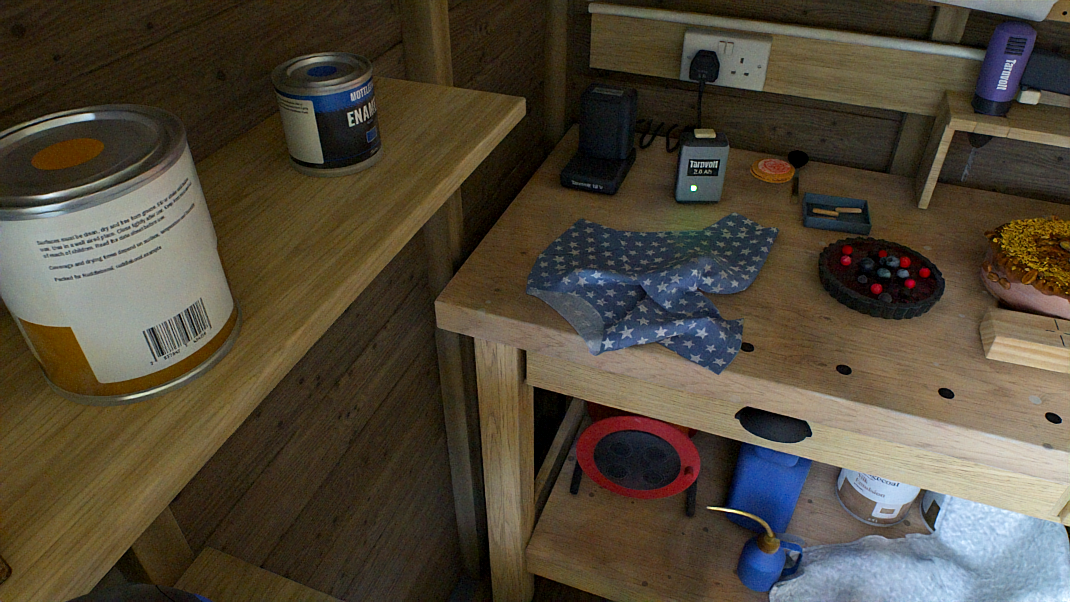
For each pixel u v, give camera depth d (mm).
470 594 1628
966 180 1301
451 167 566
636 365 951
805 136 1365
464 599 1619
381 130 620
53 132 361
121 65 542
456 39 1052
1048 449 799
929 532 1441
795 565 1343
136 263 333
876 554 1348
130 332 347
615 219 1182
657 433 1352
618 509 1498
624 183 1274
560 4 1343
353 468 1044
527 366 1109
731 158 1346
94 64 520
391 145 597
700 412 1035
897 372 898
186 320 366
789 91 1272
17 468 337
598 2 1310
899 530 1447
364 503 1102
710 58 1231
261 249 480
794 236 1140
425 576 1426
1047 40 1128
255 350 402
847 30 1189
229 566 674
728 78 1264
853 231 1142
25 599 284
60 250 312
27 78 475
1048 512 915
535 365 1101
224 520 785
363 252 476
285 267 463
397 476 1196
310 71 542
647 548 1425
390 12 874
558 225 1169
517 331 994
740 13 1280
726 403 1007
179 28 585
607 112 1219
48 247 310
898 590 1305
